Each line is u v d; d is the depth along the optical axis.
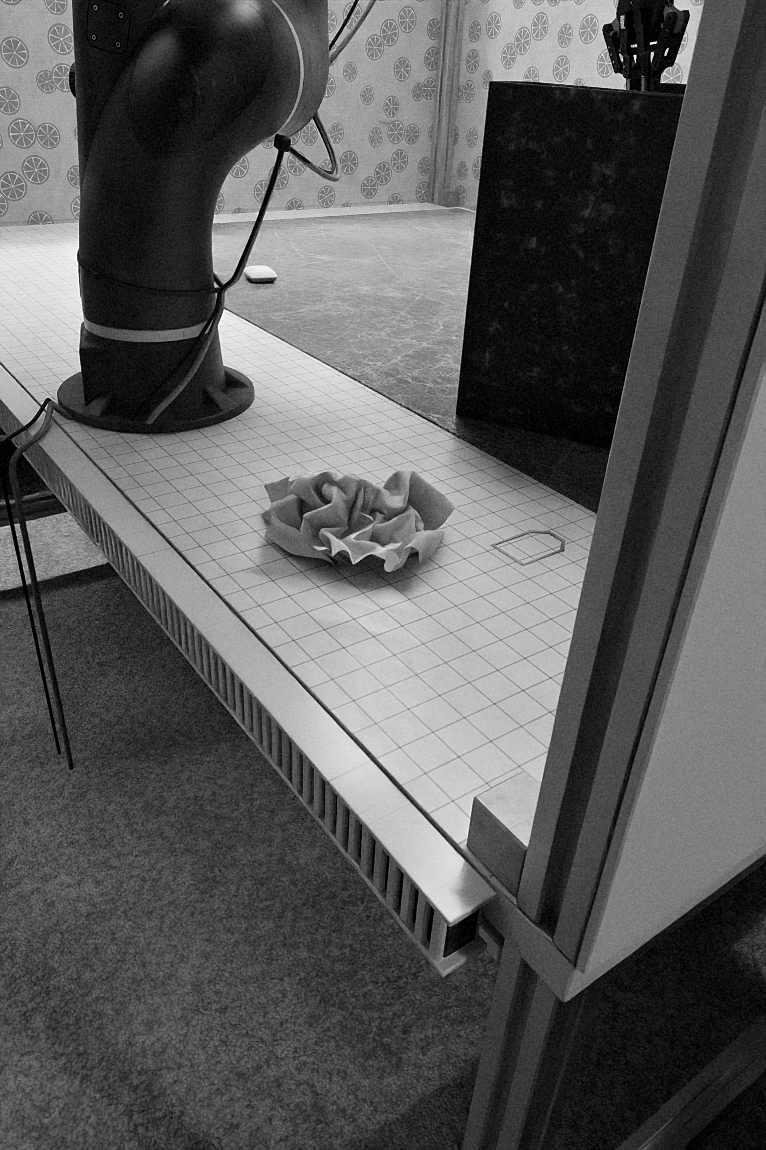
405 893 0.436
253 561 0.663
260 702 0.529
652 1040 1.170
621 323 0.816
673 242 0.244
